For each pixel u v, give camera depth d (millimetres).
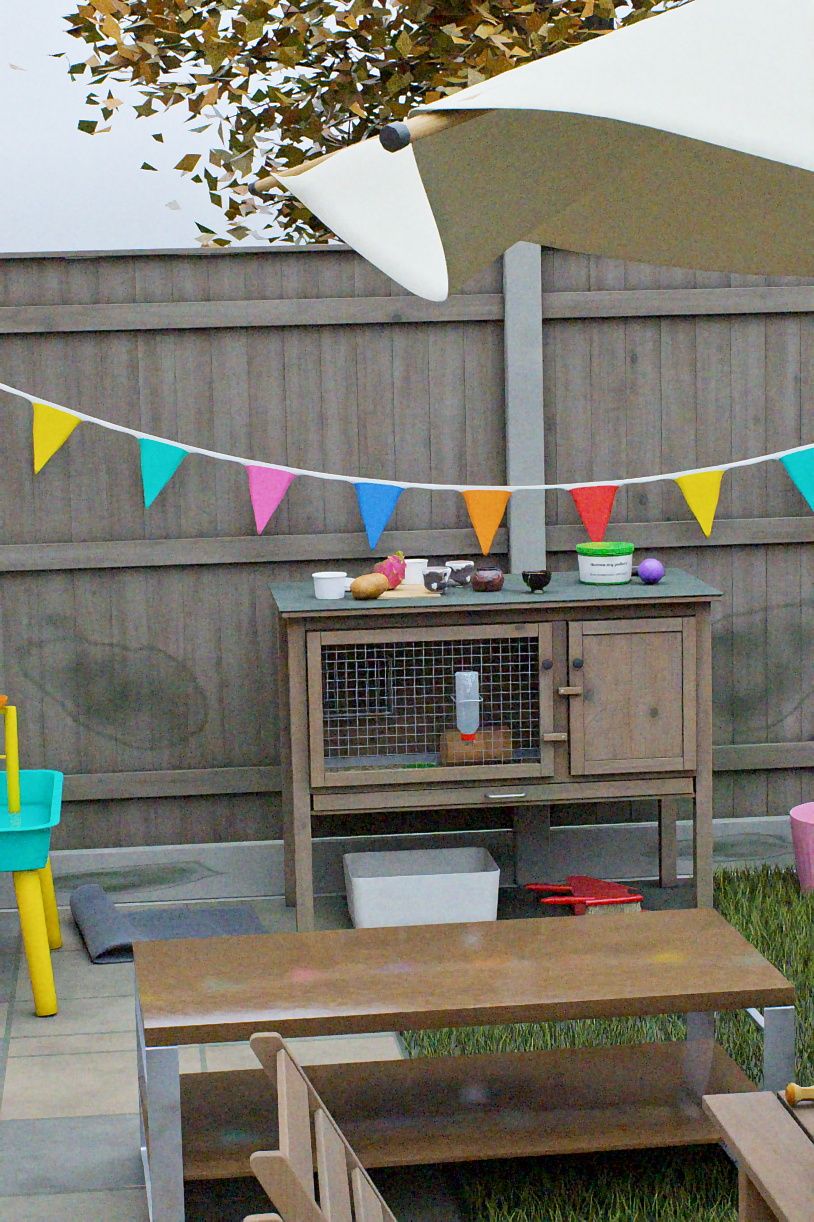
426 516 7397
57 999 6498
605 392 7405
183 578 7342
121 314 7202
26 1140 5475
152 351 7248
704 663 6914
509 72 1946
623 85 1908
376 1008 4825
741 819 7619
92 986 6602
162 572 7334
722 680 7558
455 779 6861
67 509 7282
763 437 7475
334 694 7217
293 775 6832
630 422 7424
